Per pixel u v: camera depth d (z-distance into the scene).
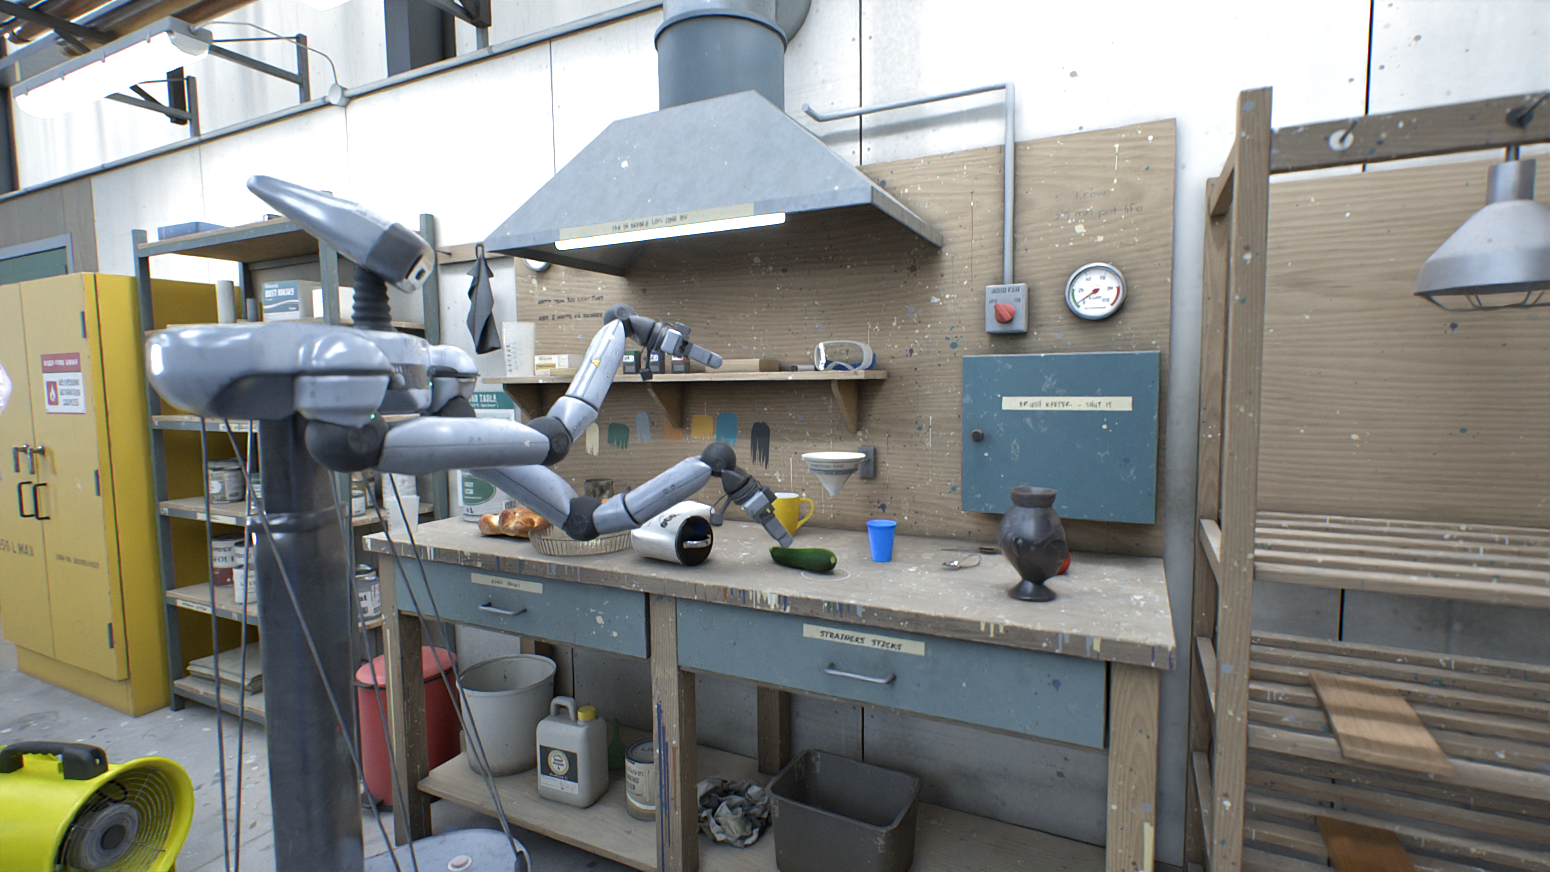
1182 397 1.598
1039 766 1.798
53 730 2.774
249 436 1.360
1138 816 1.165
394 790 2.035
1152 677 1.140
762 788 1.862
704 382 2.122
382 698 2.188
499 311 2.505
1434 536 1.297
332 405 1.059
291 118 2.942
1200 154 1.548
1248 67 1.498
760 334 2.028
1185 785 1.654
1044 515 1.304
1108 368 1.509
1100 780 1.736
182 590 2.883
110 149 4.074
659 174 1.558
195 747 2.629
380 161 2.721
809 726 2.081
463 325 2.589
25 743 1.734
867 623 1.319
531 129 2.377
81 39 3.258
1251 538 1.075
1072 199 1.644
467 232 2.545
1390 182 1.387
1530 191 1.099
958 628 1.244
